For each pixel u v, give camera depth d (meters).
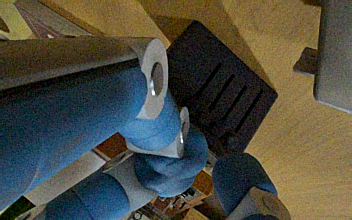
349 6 0.070
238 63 0.162
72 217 0.093
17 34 0.323
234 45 0.157
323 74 0.092
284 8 0.121
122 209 0.101
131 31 0.212
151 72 0.065
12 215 0.628
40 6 0.266
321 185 0.228
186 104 0.145
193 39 0.155
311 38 0.125
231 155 0.123
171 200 2.077
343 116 0.151
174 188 0.108
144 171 0.103
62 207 0.094
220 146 0.152
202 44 0.156
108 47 0.053
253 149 0.249
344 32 0.076
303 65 0.112
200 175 0.972
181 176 0.106
